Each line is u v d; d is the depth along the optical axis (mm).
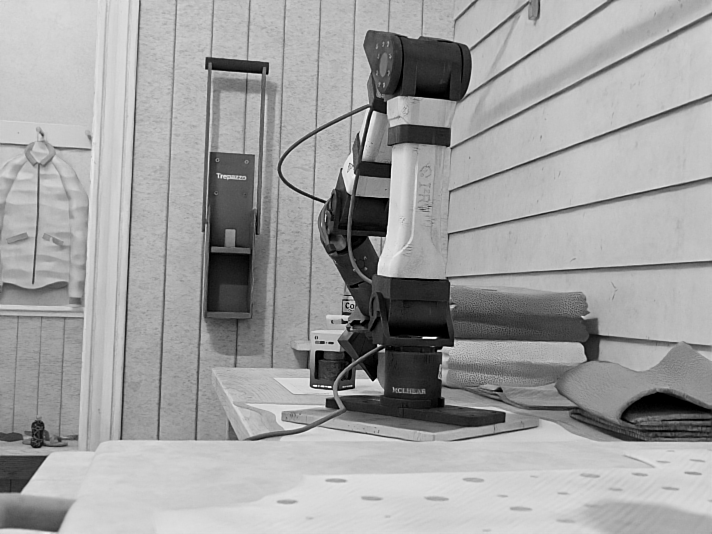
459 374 1439
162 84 2214
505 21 2005
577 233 1603
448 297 998
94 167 2155
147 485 454
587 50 1591
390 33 1034
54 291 3650
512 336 1455
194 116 2227
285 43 2279
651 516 416
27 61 3654
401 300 985
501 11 2020
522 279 1850
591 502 442
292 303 2263
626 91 1448
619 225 1455
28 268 3566
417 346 983
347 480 470
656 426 925
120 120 2173
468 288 1441
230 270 2228
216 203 2225
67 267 3611
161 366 2198
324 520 383
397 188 1003
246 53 2258
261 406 1110
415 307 990
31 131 3633
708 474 524
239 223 2235
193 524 369
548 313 1467
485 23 2123
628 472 520
